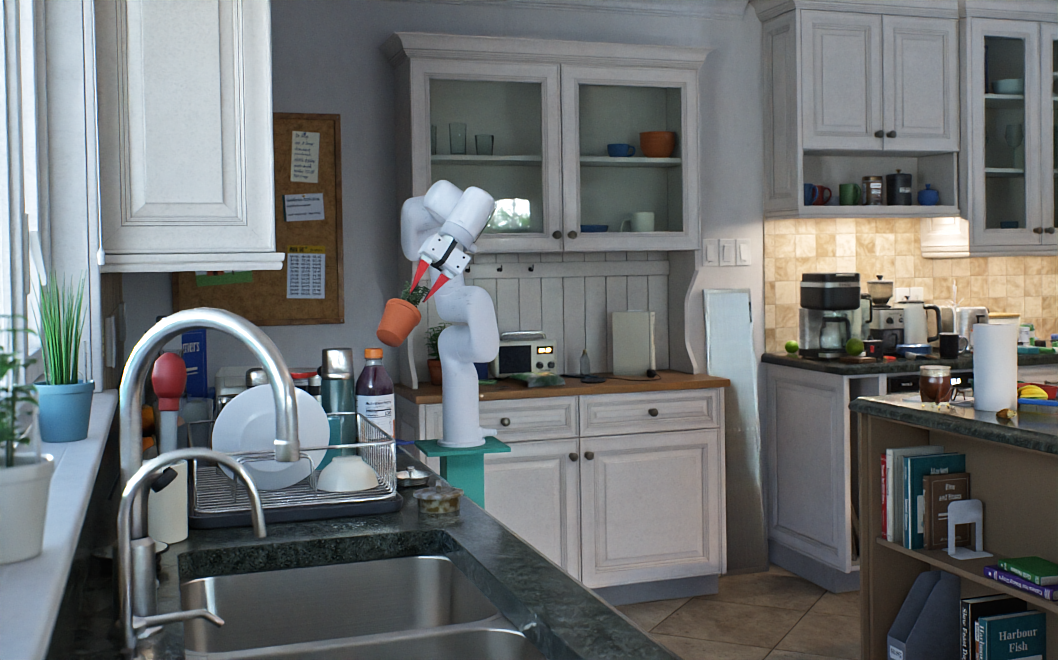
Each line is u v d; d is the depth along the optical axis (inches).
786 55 194.39
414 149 170.24
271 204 94.41
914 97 198.43
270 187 94.38
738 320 199.51
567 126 178.03
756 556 196.51
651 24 194.93
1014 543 127.34
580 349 191.07
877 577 138.99
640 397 176.25
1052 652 122.24
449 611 73.38
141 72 91.26
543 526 171.39
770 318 202.83
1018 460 126.45
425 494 79.38
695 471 179.38
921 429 140.72
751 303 201.92
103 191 90.44
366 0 179.24
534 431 170.69
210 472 90.14
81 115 86.06
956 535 133.43
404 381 178.22
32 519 38.08
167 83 91.75
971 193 200.21
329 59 177.53
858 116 194.85
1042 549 123.30
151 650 52.13
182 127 92.16
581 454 173.06
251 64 93.88
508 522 169.61
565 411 172.70
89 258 86.57
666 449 177.89
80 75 85.99
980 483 132.41
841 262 207.35
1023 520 125.92
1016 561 119.41
